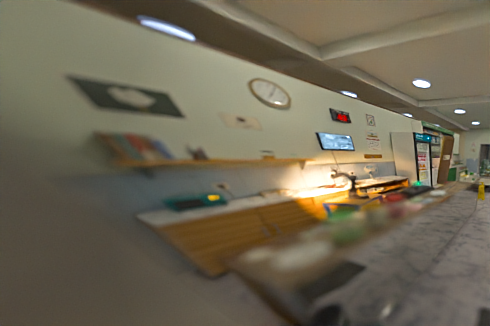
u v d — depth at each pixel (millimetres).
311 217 1891
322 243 704
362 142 2720
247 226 1436
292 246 640
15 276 162
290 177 1951
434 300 1246
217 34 1746
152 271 226
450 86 2875
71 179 174
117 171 1100
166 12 1477
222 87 1397
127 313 217
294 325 870
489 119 5439
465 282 1431
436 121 6132
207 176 1424
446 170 2881
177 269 244
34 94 877
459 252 1863
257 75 1556
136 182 1162
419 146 3443
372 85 2637
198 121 1330
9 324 164
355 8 1361
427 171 3956
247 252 799
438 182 2763
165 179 1256
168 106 1204
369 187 2786
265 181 1763
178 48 1195
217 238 1298
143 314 227
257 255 779
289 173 1934
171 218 1128
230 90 1437
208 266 1287
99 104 1011
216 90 1374
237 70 1447
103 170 1062
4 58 815
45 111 904
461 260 1724
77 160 994
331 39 1757
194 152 1264
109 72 1019
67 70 928
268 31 1536
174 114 1231
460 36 1471
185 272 251
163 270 234
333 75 2616
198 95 1305
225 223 1319
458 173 6215
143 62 1100
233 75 1434
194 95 1290
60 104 930
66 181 172
